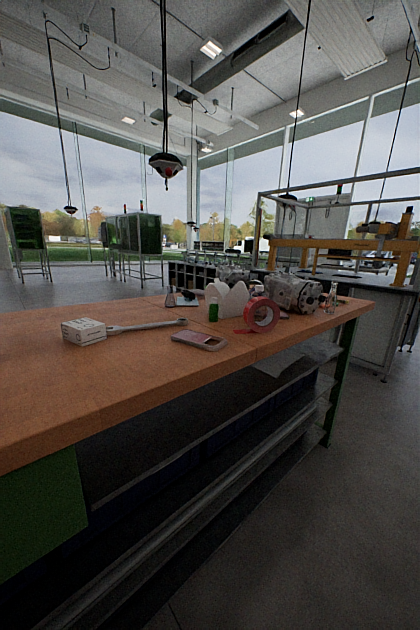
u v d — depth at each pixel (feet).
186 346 2.086
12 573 1.308
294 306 3.286
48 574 1.759
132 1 18.811
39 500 1.306
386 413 6.199
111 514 2.050
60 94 29.709
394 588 2.969
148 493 2.279
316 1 15.618
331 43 18.737
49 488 1.326
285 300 3.386
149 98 26.938
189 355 1.920
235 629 2.597
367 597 2.881
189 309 3.271
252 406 2.652
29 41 19.719
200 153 43.741
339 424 5.731
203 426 2.308
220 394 2.816
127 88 25.314
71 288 20.057
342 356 4.452
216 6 18.910
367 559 3.238
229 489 2.972
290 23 18.139
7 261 30.155
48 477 1.307
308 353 4.031
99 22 20.754
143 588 2.588
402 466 4.676
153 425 2.292
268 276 3.518
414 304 8.346
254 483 3.792
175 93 30.107
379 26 19.974
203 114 29.731
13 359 1.735
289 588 2.928
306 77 26.280
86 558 1.857
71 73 27.311
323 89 27.356
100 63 21.877
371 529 3.590
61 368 1.644
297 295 3.173
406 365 8.913
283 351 4.054
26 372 1.576
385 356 7.668
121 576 2.119
